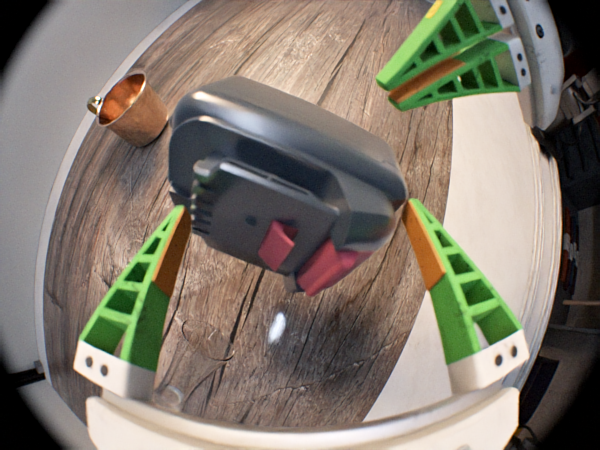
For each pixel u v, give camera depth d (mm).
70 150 286
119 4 201
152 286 65
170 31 336
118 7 205
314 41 306
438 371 211
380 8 340
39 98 155
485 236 244
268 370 217
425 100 75
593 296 297
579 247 516
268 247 88
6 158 118
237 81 90
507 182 259
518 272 231
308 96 280
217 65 298
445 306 63
